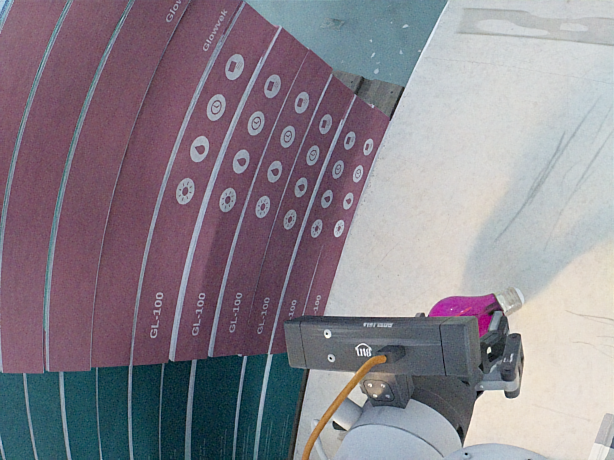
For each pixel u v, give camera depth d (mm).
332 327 243
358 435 232
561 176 488
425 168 494
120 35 273
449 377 307
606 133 494
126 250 364
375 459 214
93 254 300
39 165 200
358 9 1343
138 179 368
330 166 781
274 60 549
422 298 472
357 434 233
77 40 213
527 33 517
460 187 490
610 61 508
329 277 881
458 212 486
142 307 402
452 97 507
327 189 792
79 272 278
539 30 517
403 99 509
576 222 480
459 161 494
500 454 182
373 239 484
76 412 312
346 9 1346
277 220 674
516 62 511
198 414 634
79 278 278
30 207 193
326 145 755
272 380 891
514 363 347
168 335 458
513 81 507
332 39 1328
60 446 256
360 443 224
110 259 337
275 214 661
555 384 455
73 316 266
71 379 312
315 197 762
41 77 175
